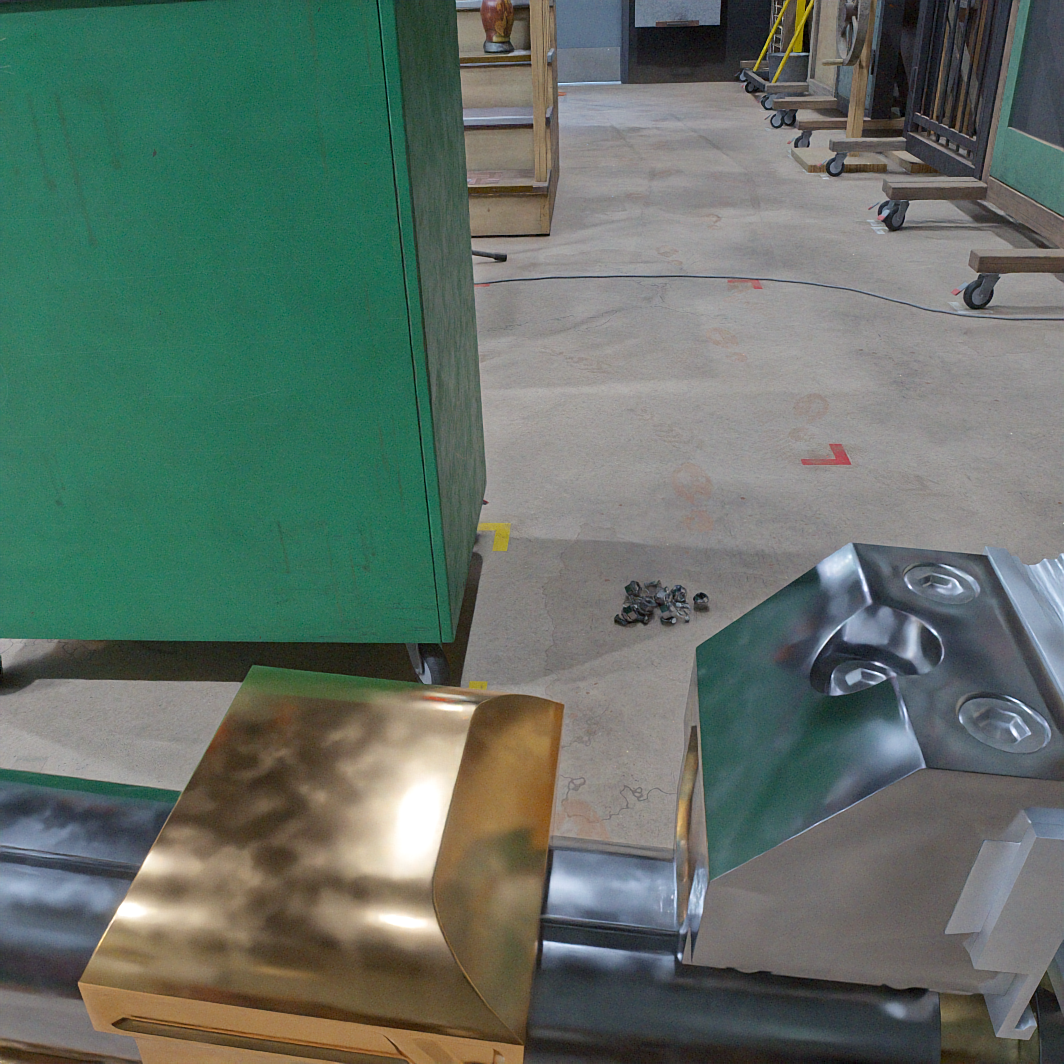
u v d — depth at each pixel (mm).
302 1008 445
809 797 408
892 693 413
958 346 2308
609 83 7446
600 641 1359
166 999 451
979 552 1521
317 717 568
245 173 919
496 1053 449
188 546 1143
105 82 883
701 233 3318
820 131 5159
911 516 1625
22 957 538
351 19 845
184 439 1070
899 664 474
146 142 909
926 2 3705
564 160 4623
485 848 508
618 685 1276
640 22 7039
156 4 847
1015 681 420
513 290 2814
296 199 929
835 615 481
